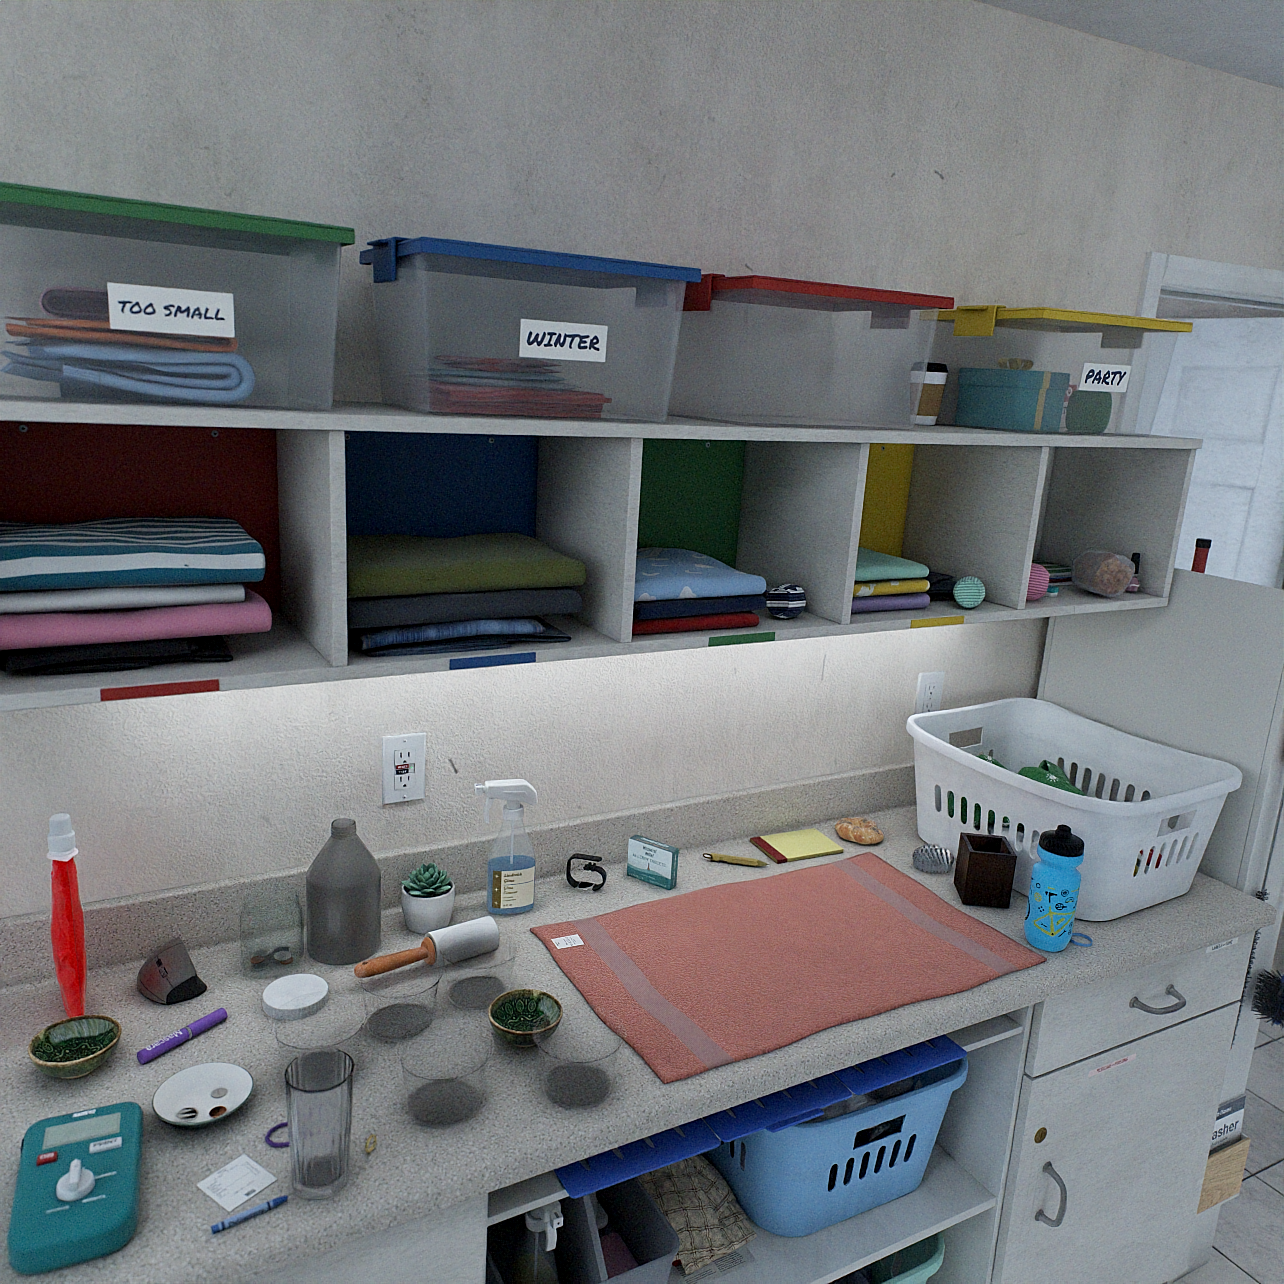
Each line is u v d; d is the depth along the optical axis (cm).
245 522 149.1
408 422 125.6
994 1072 179.5
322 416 120.6
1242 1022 214.3
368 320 151.4
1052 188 208.4
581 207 162.7
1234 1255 234.6
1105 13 192.1
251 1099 129.2
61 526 132.2
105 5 128.3
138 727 149.7
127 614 122.8
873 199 188.6
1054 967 169.4
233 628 126.7
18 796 144.5
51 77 127.5
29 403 106.8
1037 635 238.9
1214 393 313.6
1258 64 217.4
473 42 149.4
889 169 188.7
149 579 121.7
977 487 193.2
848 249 188.6
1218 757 204.6
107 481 139.6
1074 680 231.5
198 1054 136.7
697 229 173.2
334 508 124.7
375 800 170.0
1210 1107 205.3
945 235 198.4
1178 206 226.8
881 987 159.7
